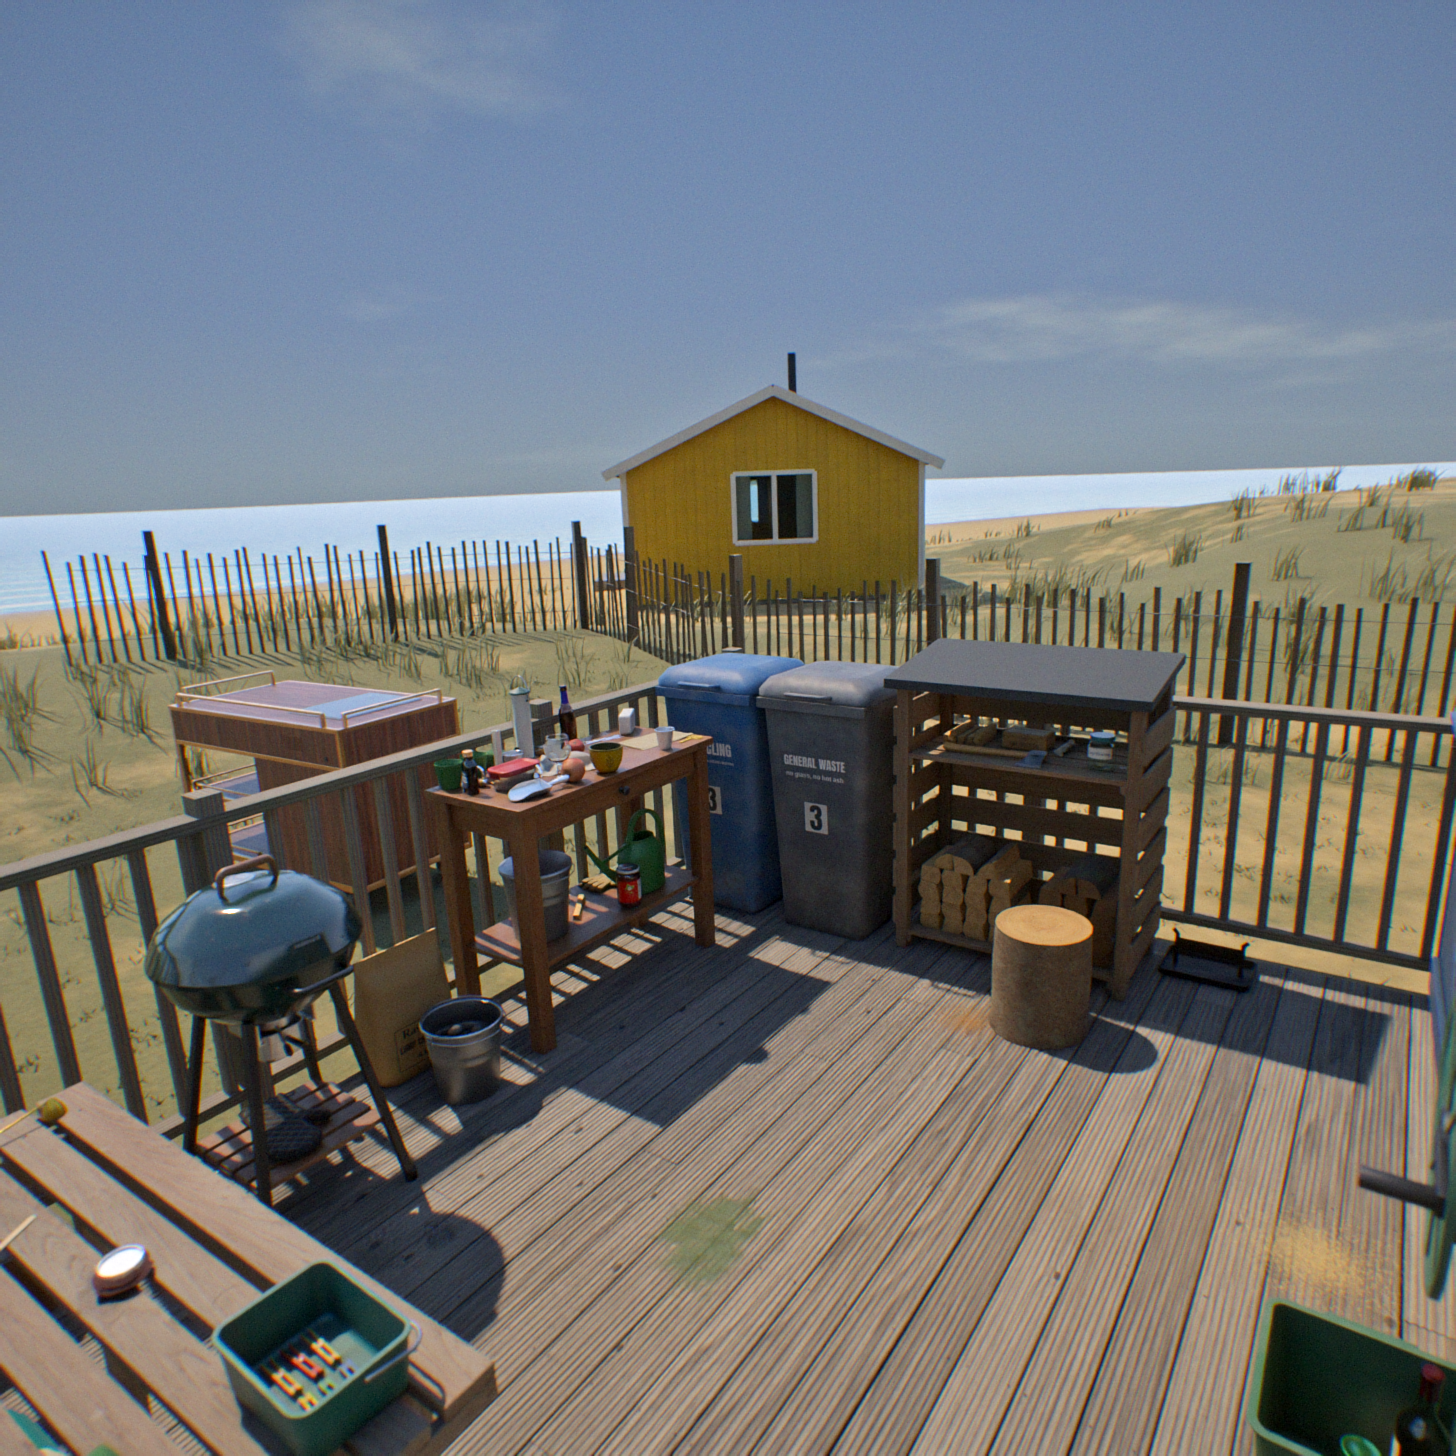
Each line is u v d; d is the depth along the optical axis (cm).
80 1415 118.7
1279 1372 183.8
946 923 378.6
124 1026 255.9
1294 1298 215.3
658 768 355.8
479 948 331.2
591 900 366.9
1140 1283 220.6
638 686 417.0
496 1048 298.3
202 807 264.3
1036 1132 273.3
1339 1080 290.6
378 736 418.5
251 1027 229.2
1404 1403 173.0
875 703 362.9
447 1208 252.8
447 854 325.2
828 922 397.3
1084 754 354.5
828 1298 220.1
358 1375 112.3
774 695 379.9
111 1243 146.6
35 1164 164.3
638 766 340.4
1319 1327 178.7
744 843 411.1
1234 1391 194.5
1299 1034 314.8
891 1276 225.5
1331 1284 218.5
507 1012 348.3
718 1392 198.8
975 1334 209.2
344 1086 307.6
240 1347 121.8
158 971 221.5
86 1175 160.9
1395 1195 100.1
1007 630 685.2
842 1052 316.0
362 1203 255.8
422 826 328.4
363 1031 302.7
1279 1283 219.4
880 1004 344.2
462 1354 124.4
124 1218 150.8
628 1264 232.3
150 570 879.8
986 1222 241.2
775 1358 205.4
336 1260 140.7
